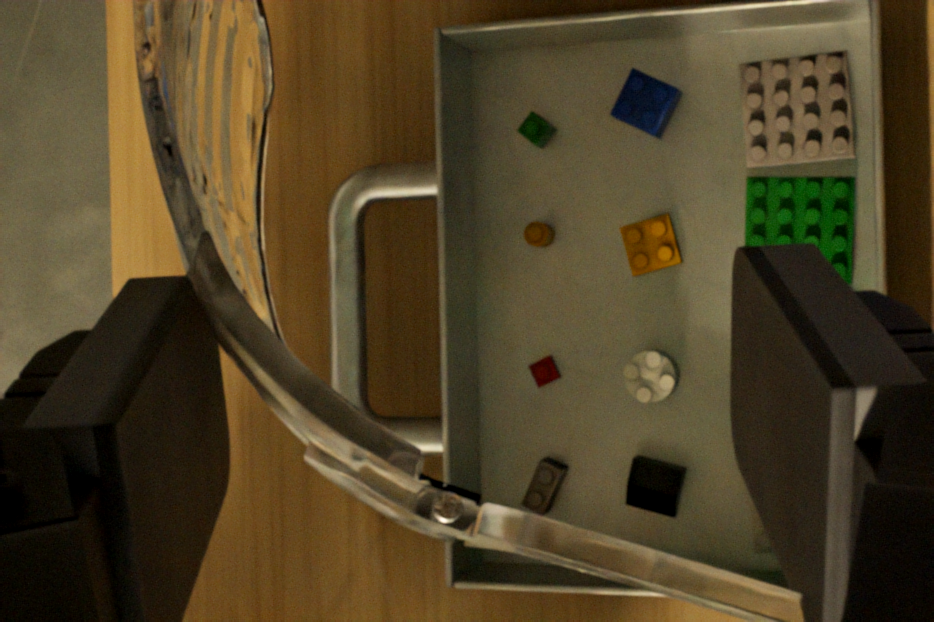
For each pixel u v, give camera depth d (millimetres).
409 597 462
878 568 61
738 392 131
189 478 118
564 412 443
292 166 473
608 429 439
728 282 427
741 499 427
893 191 415
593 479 441
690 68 430
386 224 463
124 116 493
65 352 121
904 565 61
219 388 133
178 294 122
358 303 440
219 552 483
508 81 448
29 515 81
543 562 446
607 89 438
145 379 104
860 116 415
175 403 114
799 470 107
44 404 100
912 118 413
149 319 116
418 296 460
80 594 63
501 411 449
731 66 426
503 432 449
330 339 442
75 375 105
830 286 115
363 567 467
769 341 115
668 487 422
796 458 107
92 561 94
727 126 427
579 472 442
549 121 444
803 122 415
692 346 431
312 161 471
